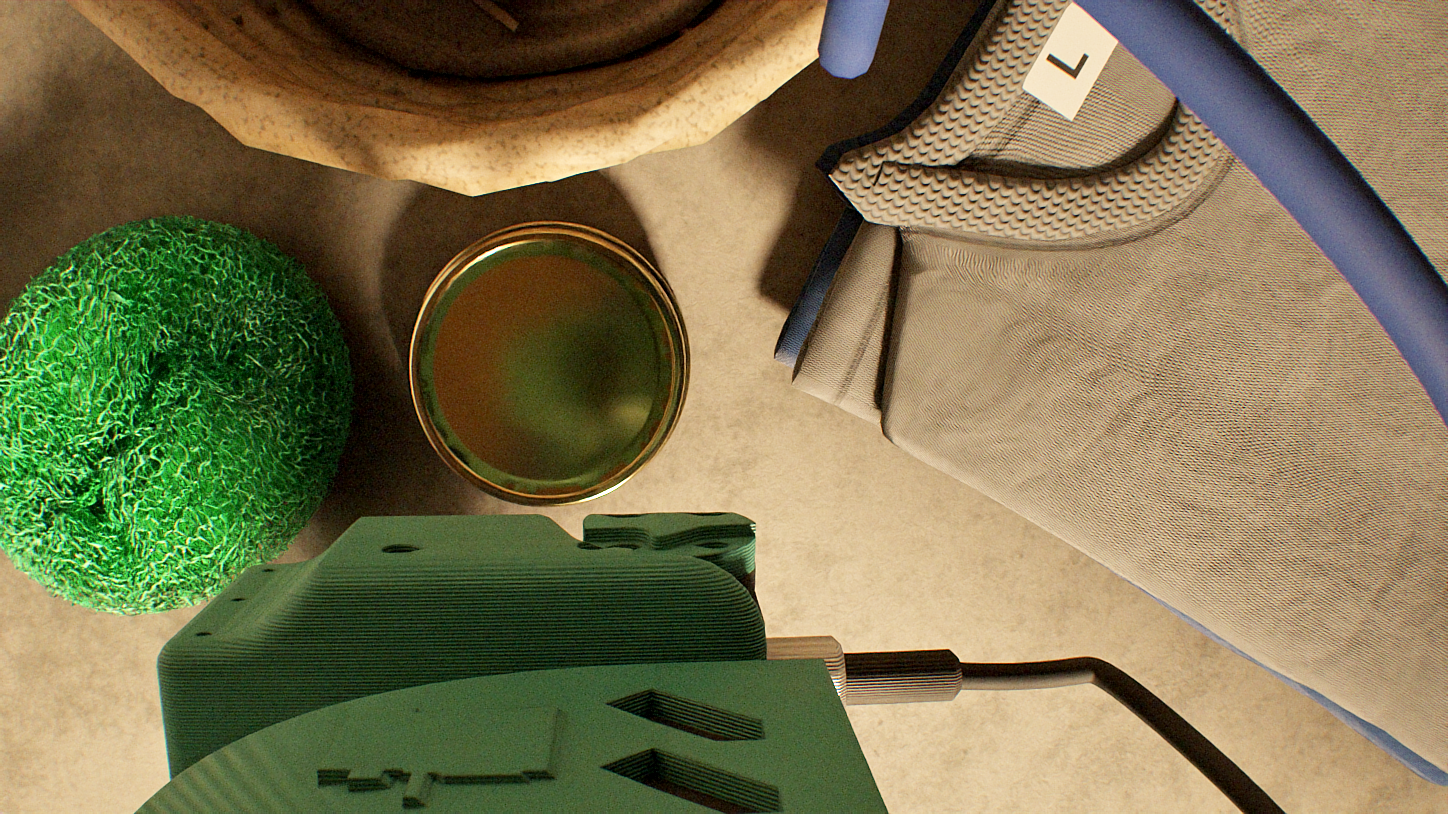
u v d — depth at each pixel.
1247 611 0.310
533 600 0.129
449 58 0.310
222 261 0.291
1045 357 0.300
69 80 0.312
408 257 0.325
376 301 0.326
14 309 0.293
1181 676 0.358
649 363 0.320
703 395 0.336
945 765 0.357
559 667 0.130
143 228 0.293
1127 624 0.354
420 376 0.316
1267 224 0.303
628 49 0.314
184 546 0.301
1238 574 0.308
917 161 0.296
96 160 0.315
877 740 0.354
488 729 0.107
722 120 0.256
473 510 0.337
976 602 0.350
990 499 0.345
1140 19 0.052
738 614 0.131
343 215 0.322
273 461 0.304
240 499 0.308
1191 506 0.306
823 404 0.338
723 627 0.130
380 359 0.329
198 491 0.302
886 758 0.356
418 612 0.128
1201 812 0.365
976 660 0.352
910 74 0.326
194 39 0.245
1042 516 0.304
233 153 0.318
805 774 0.100
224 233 0.314
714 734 0.115
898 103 0.327
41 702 0.337
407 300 0.327
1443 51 0.296
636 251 0.327
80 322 0.291
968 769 0.358
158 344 0.307
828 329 0.298
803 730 0.109
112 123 0.314
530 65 0.312
